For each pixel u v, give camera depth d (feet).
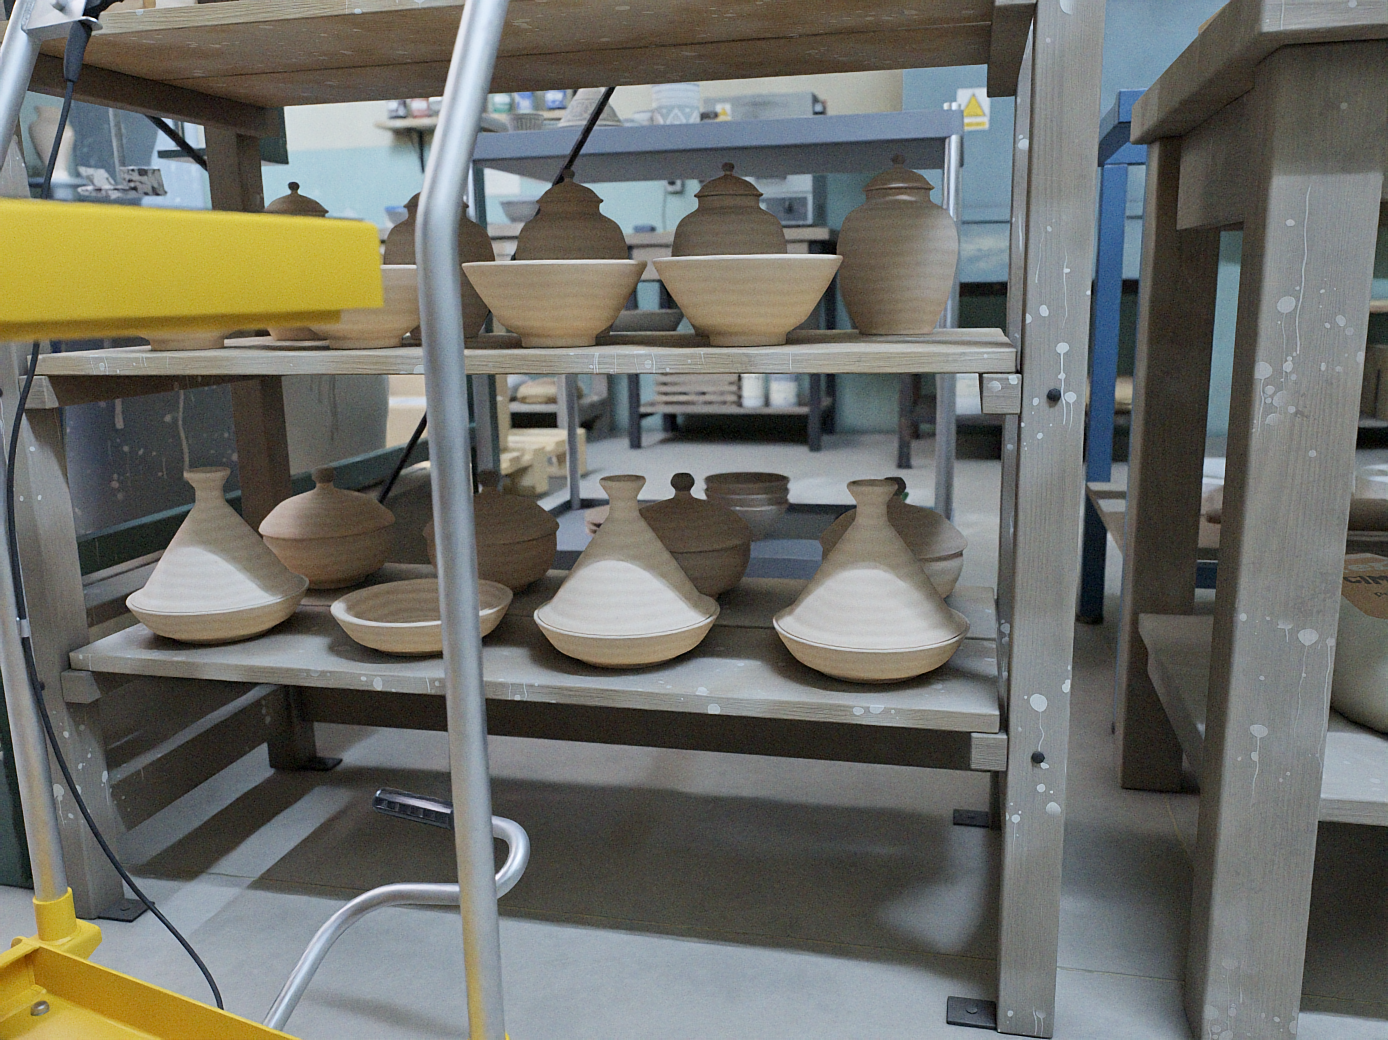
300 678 3.384
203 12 3.022
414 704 4.749
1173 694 3.637
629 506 3.328
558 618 3.284
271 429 4.606
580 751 5.020
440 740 5.174
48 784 2.694
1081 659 6.101
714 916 3.686
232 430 5.769
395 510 7.720
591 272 3.055
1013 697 2.884
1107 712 5.350
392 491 7.044
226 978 3.403
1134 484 4.375
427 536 4.053
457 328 1.894
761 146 5.682
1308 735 2.739
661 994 3.285
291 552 4.126
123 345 5.335
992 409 2.751
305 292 1.503
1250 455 2.642
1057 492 2.756
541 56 3.498
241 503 5.121
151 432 5.481
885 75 14.422
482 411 6.317
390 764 4.922
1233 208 3.190
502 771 4.827
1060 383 2.703
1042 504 2.770
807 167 6.680
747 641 3.538
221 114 4.101
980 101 10.993
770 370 2.878
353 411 6.993
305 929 3.657
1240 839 2.827
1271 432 2.620
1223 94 3.130
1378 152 2.458
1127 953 3.439
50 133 11.518
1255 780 2.790
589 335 3.248
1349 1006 3.170
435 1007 3.246
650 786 4.654
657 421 16.019
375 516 4.253
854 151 5.915
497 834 2.734
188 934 3.642
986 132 11.040
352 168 16.278
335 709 4.843
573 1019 3.180
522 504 4.106
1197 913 3.031
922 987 3.293
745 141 5.689
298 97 4.142
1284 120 2.486
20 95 2.513
